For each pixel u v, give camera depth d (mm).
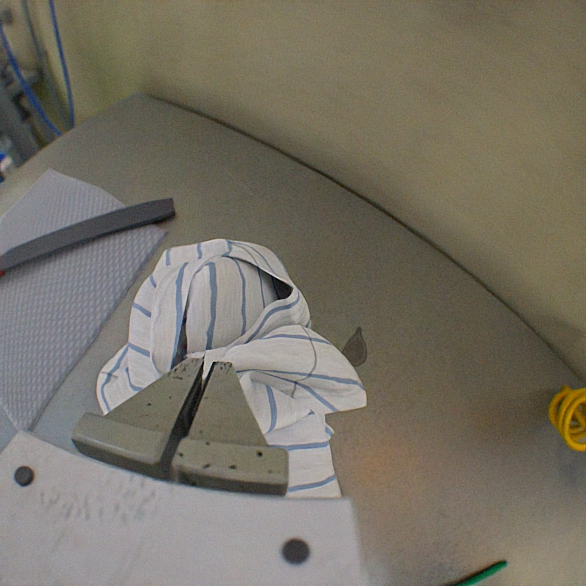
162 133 284
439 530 140
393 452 168
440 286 238
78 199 224
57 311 173
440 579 118
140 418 73
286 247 231
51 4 185
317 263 228
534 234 182
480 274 255
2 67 359
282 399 145
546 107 109
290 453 137
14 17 292
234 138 292
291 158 304
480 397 193
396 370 196
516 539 130
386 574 122
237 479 59
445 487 157
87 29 268
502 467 165
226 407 86
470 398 192
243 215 240
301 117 251
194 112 330
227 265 131
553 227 164
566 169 126
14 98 470
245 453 65
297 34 177
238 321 145
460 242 246
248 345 123
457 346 212
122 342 175
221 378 100
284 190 261
